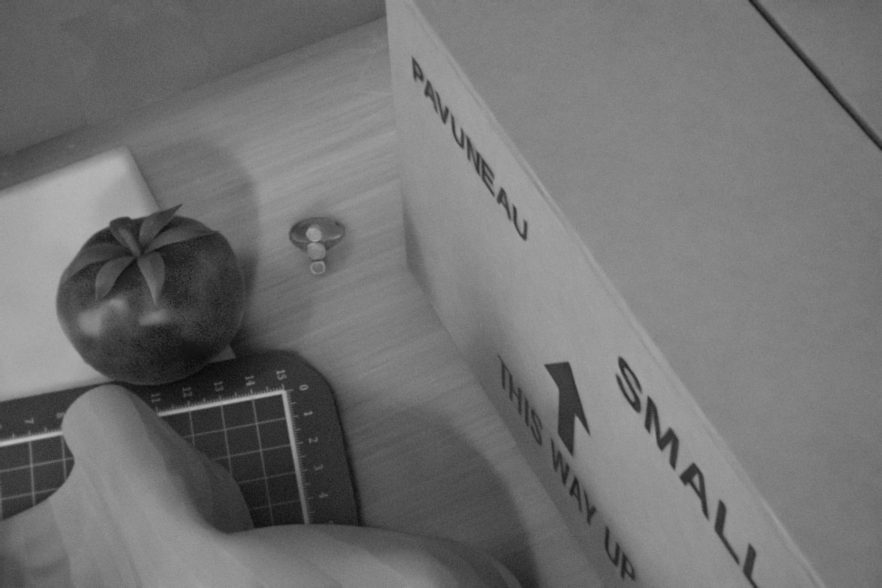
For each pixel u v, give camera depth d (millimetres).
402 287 566
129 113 618
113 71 601
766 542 366
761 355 381
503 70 437
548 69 437
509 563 503
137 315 509
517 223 442
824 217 404
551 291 437
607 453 445
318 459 523
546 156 419
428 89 468
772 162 415
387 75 625
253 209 589
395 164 599
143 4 585
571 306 427
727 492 376
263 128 612
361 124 611
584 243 403
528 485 519
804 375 378
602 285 401
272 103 619
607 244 402
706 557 405
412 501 517
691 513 403
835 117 423
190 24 602
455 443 529
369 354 550
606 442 443
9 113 594
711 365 380
